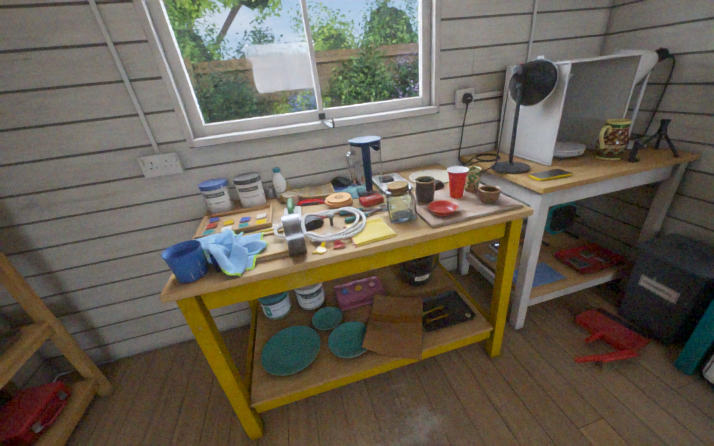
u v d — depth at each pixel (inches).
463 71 56.38
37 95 41.27
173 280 32.93
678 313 49.82
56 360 59.04
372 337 49.97
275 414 48.97
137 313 59.45
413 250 38.86
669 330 51.82
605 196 68.29
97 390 53.90
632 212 63.39
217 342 36.14
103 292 55.73
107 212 50.05
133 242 53.31
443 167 60.43
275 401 44.17
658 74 54.07
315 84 51.81
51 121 42.89
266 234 39.63
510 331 59.31
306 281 36.31
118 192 49.20
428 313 55.10
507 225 41.76
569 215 69.66
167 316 61.58
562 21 57.49
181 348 63.78
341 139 55.60
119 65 41.99
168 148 48.44
